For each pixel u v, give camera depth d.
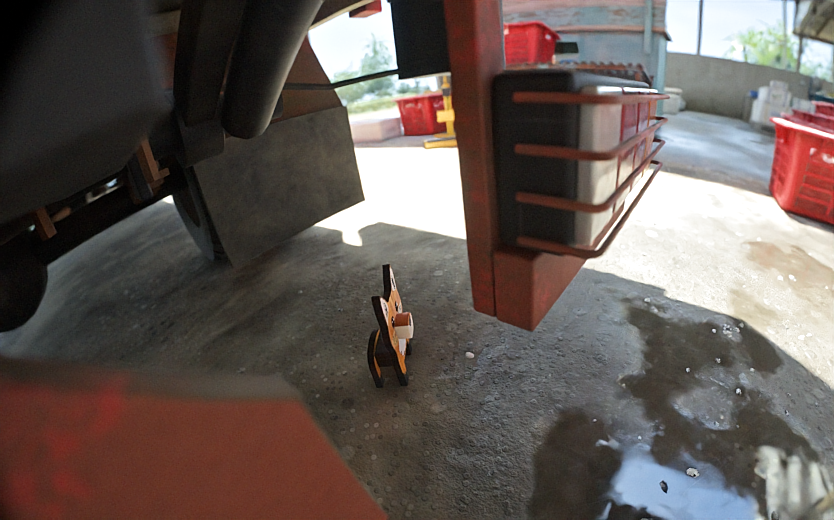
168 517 0.064
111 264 1.045
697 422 0.377
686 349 0.482
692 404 0.400
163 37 0.372
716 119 4.425
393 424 0.406
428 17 0.465
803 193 0.903
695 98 5.552
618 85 0.232
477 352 0.506
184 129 0.207
